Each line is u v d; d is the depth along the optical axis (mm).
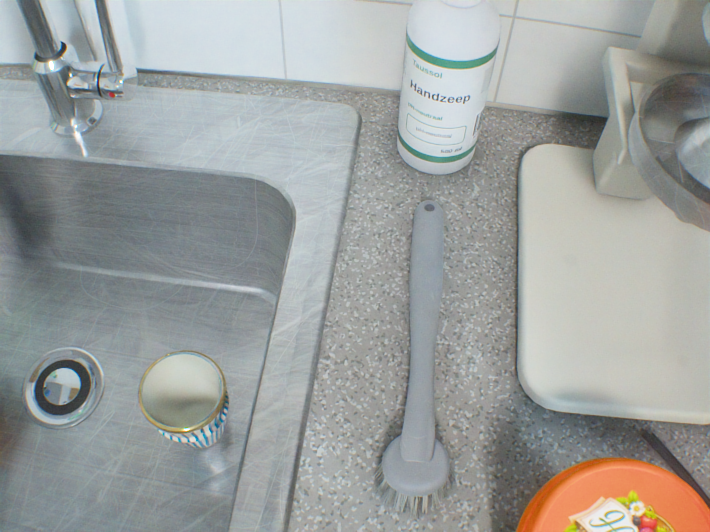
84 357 653
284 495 417
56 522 561
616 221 516
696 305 475
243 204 595
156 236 651
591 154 555
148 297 694
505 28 546
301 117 601
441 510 417
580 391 437
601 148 522
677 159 348
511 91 604
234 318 683
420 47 465
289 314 491
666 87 370
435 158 548
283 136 588
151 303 690
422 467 397
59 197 622
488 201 555
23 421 614
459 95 489
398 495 409
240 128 593
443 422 450
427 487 390
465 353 479
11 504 567
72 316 680
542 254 498
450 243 531
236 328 677
